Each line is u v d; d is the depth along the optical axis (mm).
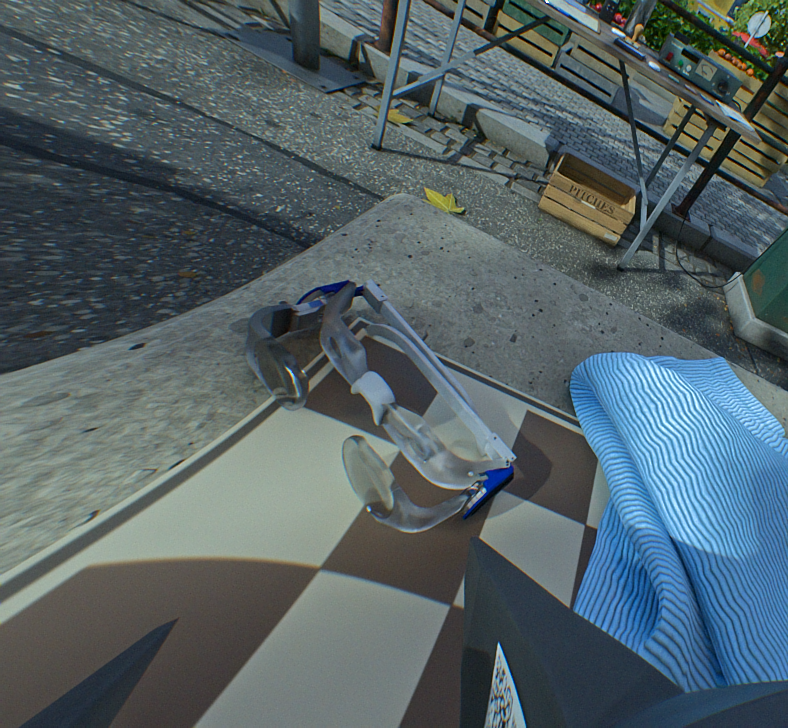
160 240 1048
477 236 362
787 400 412
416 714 159
